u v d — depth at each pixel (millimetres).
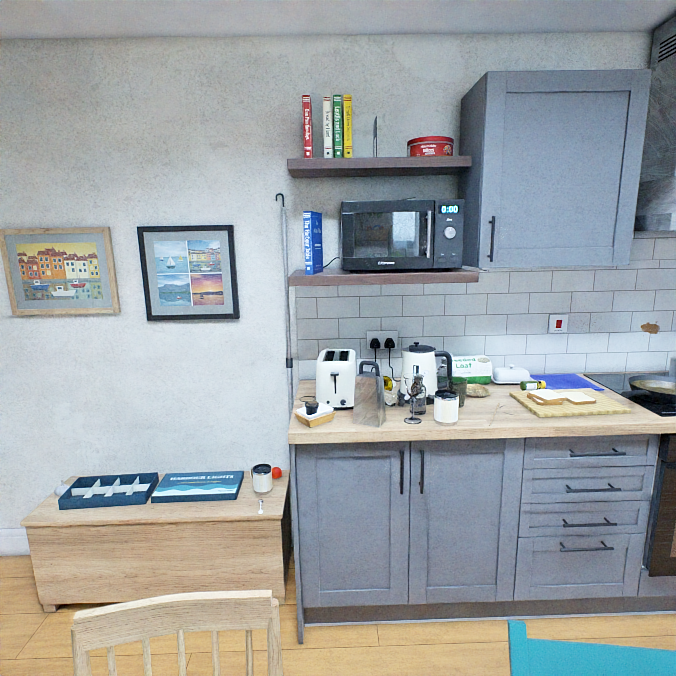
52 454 2220
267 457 2250
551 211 1709
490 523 1708
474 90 1737
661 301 2115
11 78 1859
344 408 1751
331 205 1997
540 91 1611
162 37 1840
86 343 2105
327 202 1994
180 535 1874
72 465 2235
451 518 1699
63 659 1728
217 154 1941
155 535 1872
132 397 2166
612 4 1728
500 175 1669
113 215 1985
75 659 853
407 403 1815
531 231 1723
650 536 1721
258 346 2127
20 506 2276
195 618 891
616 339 2150
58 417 2179
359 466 1644
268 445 2236
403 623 1860
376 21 1784
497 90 1606
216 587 1932
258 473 1973
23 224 1984
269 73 1878
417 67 1886
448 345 2137
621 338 2149
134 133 1915
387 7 1716
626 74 1605
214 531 1874
